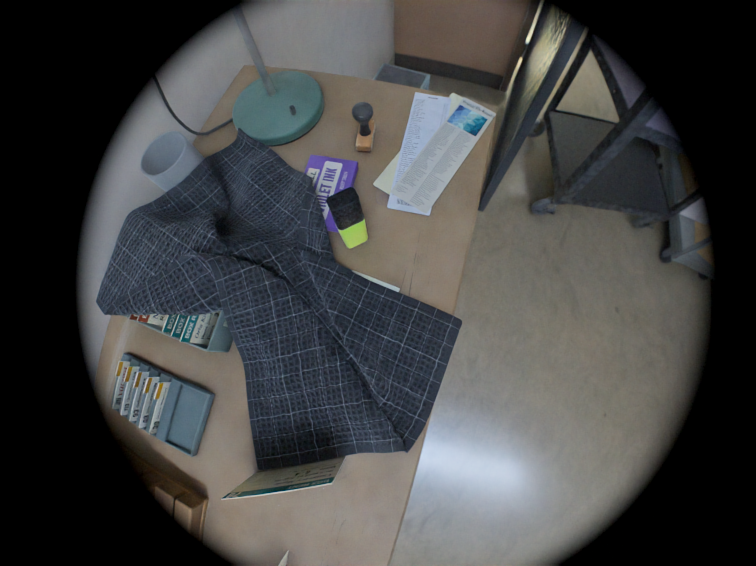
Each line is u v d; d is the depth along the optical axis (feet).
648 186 4.131
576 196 4.050
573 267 4.441
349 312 1.236
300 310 1.230
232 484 1.098
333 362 1.172
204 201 1.309
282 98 1.463
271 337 1.193
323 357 1.183
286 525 1.059
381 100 1.600
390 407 1.152
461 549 3.429
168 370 1.217
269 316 1.170
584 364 4.057
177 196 1.235
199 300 1.005
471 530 3.498
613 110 5.349
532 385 3.991
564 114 4.468
